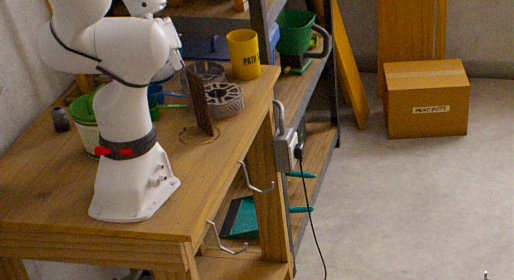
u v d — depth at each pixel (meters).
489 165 3.402
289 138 2.353
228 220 2.965
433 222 3.102
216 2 2.333
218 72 2.204
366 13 3.884
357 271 2.887
